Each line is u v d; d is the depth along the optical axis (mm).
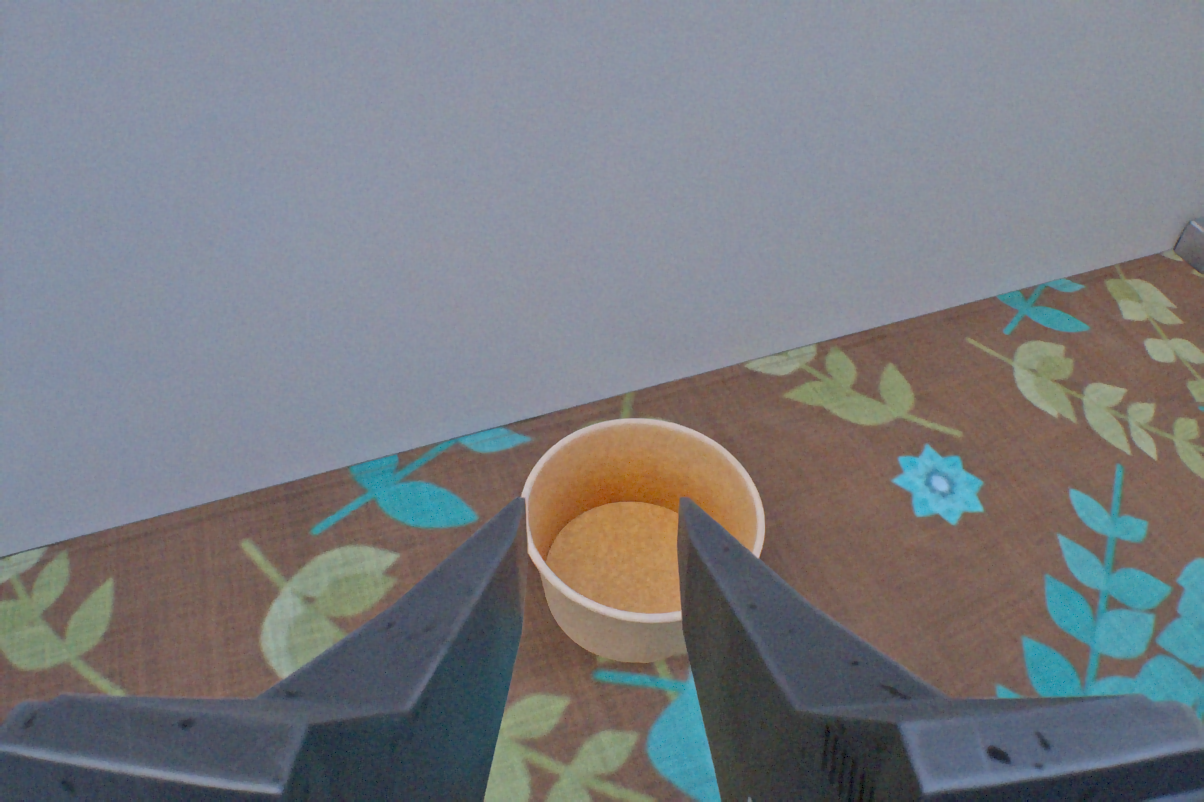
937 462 305
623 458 264
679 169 253
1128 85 311
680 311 302
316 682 73
